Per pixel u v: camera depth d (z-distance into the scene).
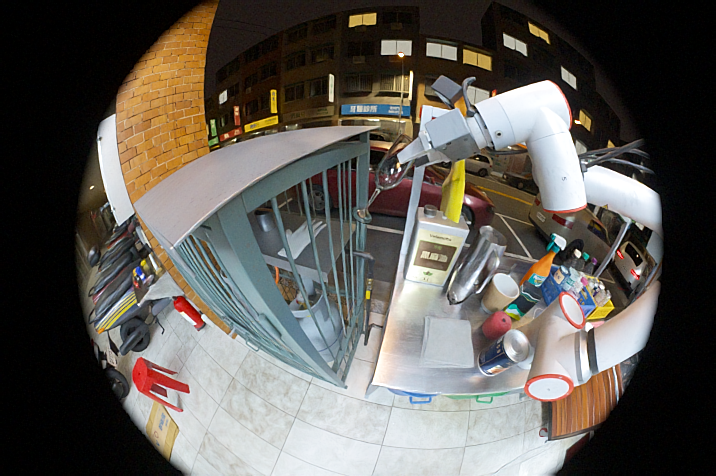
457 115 0.162
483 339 0.370
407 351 0.364
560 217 2.144
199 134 0.522
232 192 0.088
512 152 0.178
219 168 0.162
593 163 0.063
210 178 0.130
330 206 3.234
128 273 0.439
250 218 0.670
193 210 0.075
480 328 0.400
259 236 0.558
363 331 1.272
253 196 0.134
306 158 0.201
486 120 0.149
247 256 0.140
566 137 0.083
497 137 0.156
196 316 0.902
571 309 0.188
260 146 0.253
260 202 0.144
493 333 0.341
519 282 0.535
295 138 0.270
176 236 0.055
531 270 0.460
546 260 0.406
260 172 0.114
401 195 2.728
